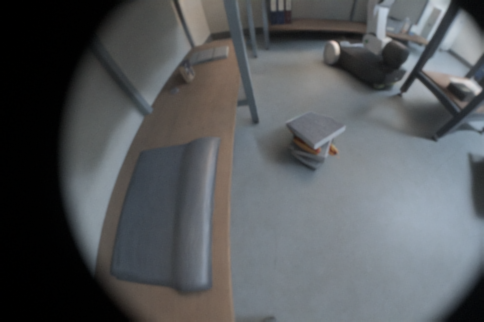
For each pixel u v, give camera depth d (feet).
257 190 2.110
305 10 5.174
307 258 1.642
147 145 1.757
